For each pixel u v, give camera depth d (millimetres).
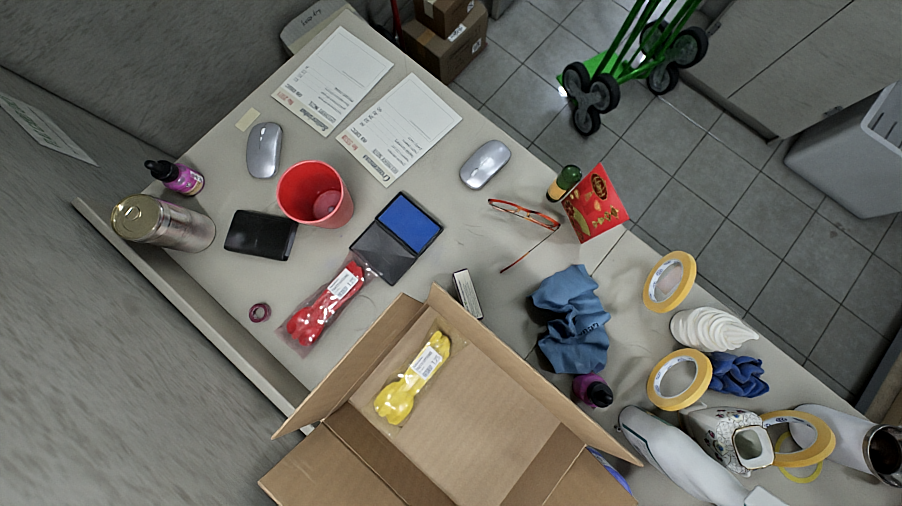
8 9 723
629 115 1635
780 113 1457
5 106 619
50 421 259
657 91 1624
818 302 1488
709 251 1519
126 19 882
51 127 686
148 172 897
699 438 490
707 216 1550
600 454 515
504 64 1672
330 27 655
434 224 573
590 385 495
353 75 634
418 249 565
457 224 589
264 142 583
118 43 901
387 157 605
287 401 467
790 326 1466
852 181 1456
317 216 578
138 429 303
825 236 1544
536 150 1591
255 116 617
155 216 471
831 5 1104
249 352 499
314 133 614
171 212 490
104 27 859
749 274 1504
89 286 404
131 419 306
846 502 521
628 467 523
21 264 359
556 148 1595
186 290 514
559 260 581
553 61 1681
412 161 605
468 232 586
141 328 409
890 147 1278
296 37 1195
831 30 1149
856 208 1533
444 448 519
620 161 1590
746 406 544
